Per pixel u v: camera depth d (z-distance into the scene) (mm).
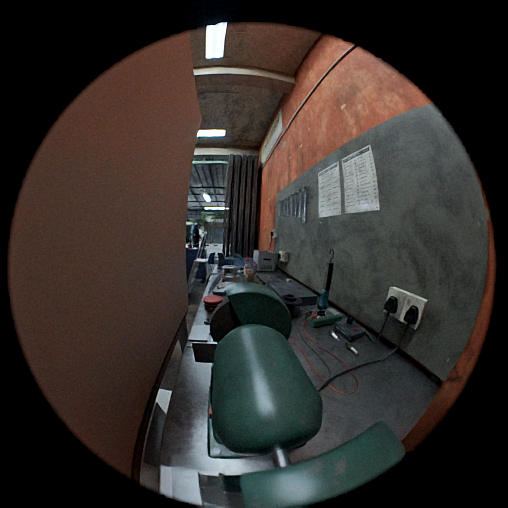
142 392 168
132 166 162
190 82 190
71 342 60
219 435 79
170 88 134
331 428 143
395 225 342
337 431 131
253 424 75
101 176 101
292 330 520
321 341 443
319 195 806
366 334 435
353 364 312
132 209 197
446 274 153
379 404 152
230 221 3102
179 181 412
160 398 616
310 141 859
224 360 157
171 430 132
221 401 104
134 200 197
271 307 277
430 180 155
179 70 102
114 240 160
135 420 105
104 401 69
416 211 245
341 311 657
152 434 234
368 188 437
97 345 104
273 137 1746
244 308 269
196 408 200
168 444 98
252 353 153
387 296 381
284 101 1144
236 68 605
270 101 1321
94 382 71
